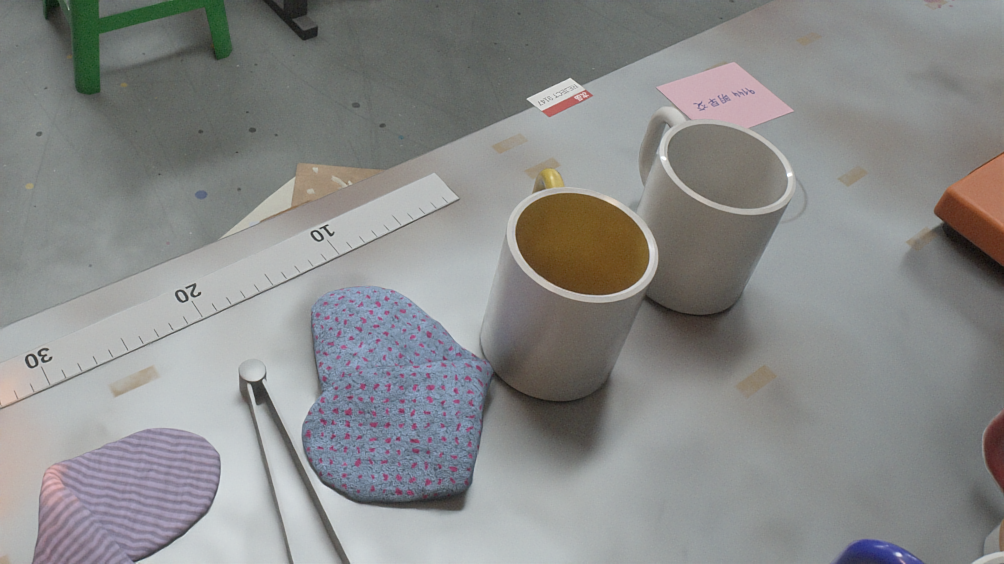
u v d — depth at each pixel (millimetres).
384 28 2167
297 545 453
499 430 503
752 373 527
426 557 447
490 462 488
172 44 2119
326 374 514
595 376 502
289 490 477
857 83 742
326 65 2058
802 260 594
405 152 1841
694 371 529
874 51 777
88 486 473
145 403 518
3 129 1893
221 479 482
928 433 490
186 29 2164
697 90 734
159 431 499
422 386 490
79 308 570
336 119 1918
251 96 1976
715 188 587
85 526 437
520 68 2050
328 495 474
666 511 462
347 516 465
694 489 471
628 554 445
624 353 541
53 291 1570
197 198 1744
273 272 592
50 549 434
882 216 623
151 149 1849
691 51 776
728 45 783
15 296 1560
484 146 685
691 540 449
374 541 454
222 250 608
